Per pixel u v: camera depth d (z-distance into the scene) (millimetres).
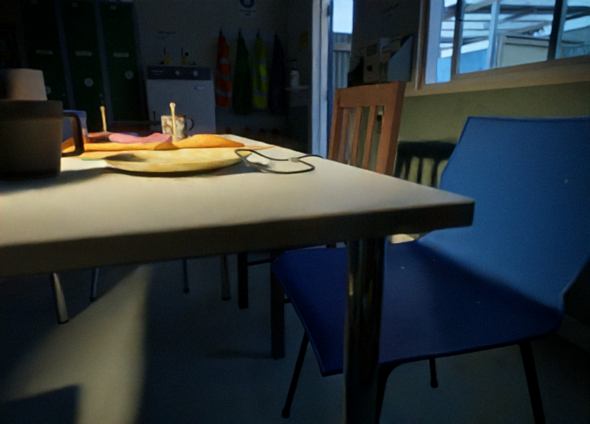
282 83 4124
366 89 1425
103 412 1043
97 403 1076
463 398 1090
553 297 631
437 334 597
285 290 805
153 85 3397
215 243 261
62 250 231
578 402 1069
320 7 3424
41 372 1208
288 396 1004
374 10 2432
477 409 1048
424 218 312
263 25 4060
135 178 449
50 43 3140
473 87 1703
